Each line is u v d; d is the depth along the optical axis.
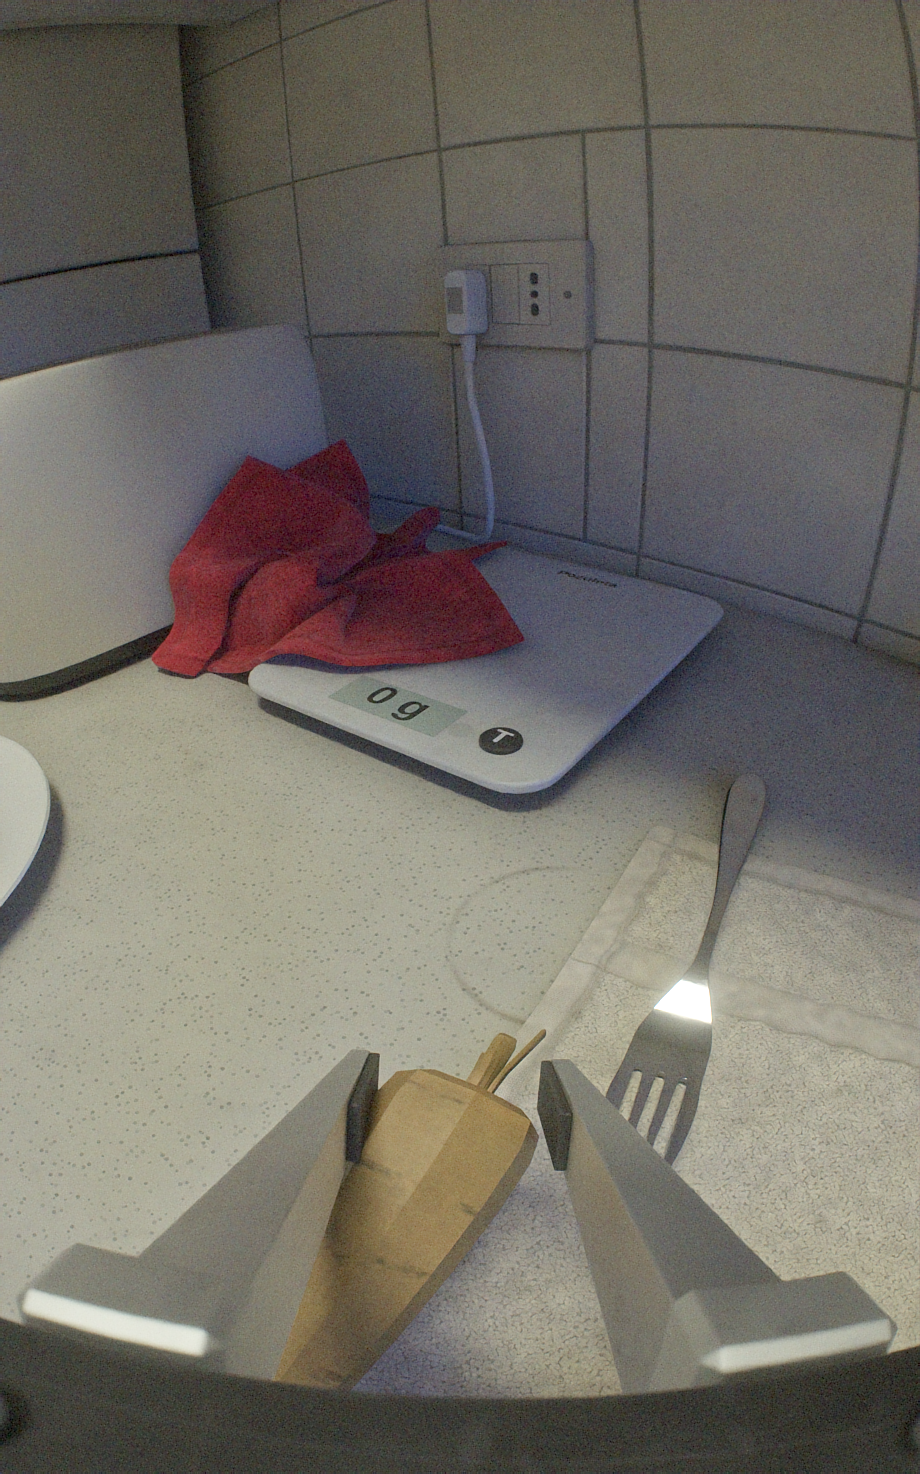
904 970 0.215
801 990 0.215
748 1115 0.181
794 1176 0.164
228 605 0.399
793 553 0.402
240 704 0.377
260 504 0.402
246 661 0.404
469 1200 0.112
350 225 0.453
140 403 0.346
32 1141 0.185
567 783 0.312
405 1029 0.220
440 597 0.407
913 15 0.141
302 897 0.267
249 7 0.330
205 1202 0.068
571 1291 0.147
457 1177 0.114
